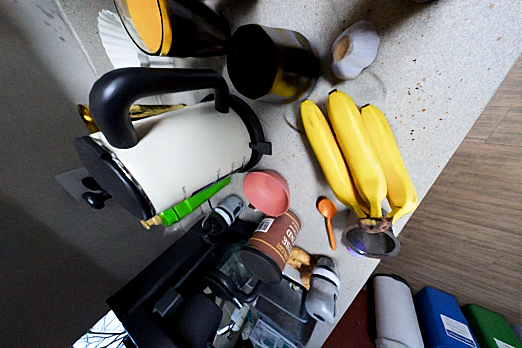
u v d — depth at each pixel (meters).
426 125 0.180
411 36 0.153
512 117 0.686
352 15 0.165
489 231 0.936
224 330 0.608
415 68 0.162
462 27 0.137
